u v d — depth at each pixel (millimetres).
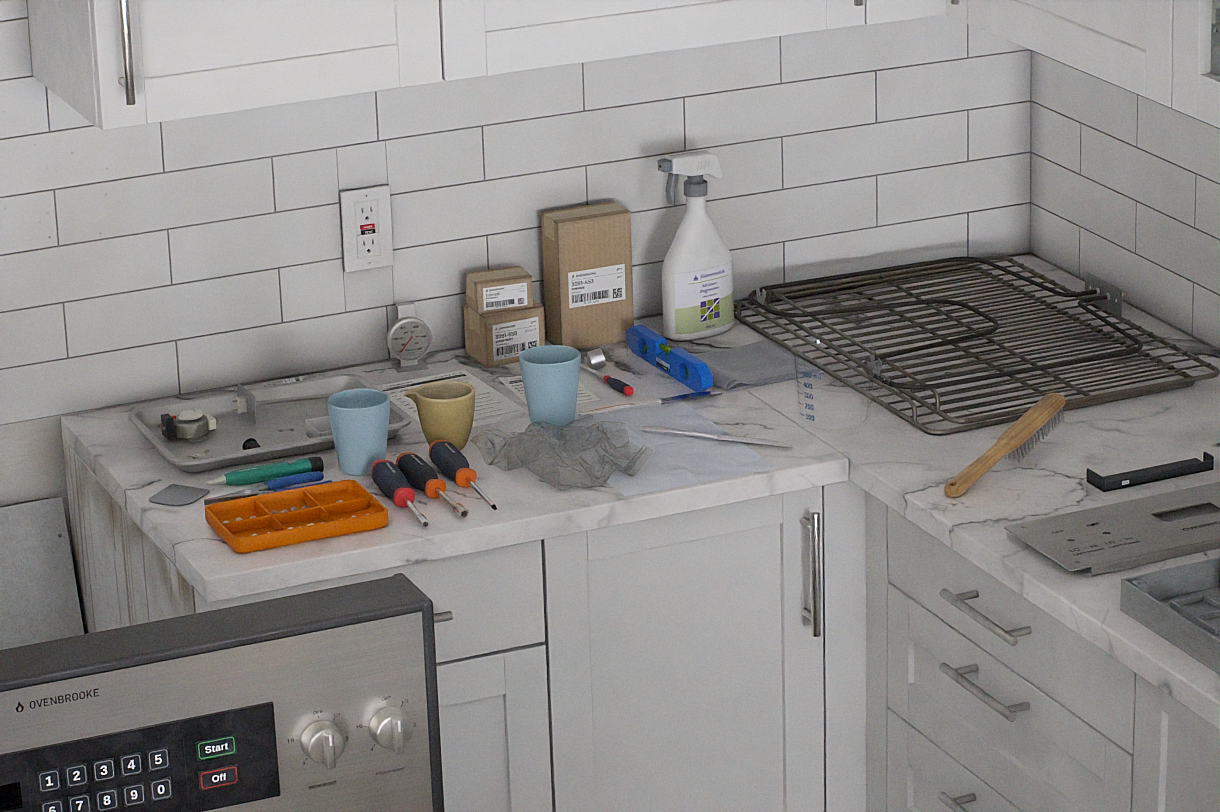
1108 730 4034
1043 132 5143
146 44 4237
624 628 4450
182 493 4389
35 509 4695
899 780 4570
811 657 4570
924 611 4424
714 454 4474
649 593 4449
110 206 4622
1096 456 4426
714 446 4501
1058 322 4911
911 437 4512
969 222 5182
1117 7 4282
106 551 4569
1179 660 3820
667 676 4499
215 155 4661
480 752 4418
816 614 4504
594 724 4475
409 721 3360
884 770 4610
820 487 4496
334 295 4795
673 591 4463
